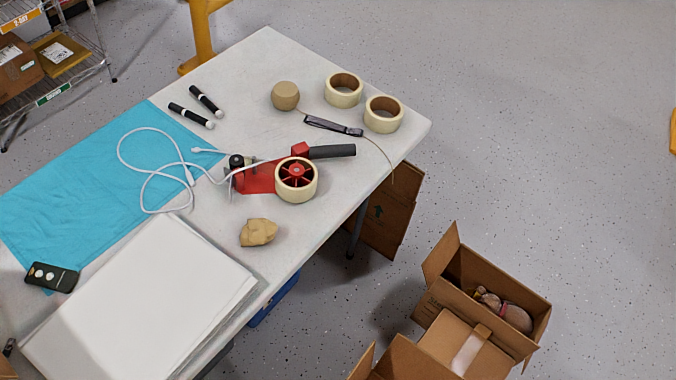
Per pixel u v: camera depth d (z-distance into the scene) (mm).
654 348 1659
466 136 2240
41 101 1924
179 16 2603
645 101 2599
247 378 1476
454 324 1380
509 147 2227
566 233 1952
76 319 777
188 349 771
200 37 2122
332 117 1183
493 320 1318
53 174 994
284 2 2781
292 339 1570
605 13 3192
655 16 3300
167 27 2531
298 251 946
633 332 1695
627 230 1996
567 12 3113
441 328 1369
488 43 2744
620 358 1626
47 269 852
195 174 1034
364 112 1173
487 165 2141
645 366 1612
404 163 1270
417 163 2103
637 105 2564
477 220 1947
